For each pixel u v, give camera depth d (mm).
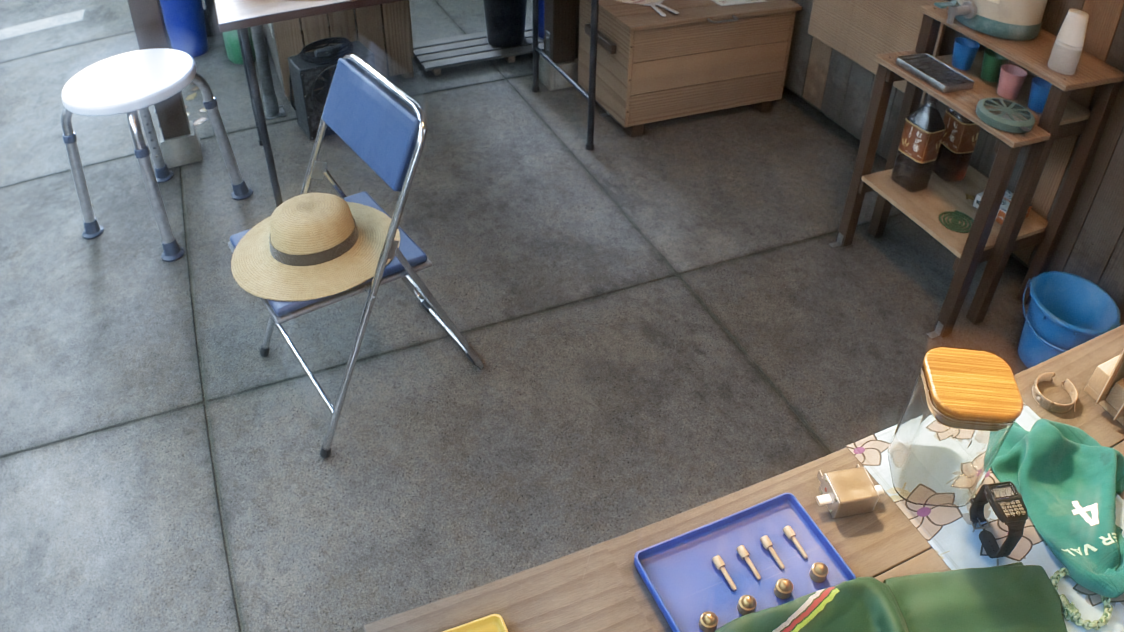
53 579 1652
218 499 1856
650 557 850
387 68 3691
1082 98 2098
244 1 2392
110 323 2320
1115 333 1135
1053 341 2099
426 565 1736
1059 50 1877
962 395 820
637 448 1999
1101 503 873
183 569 1699
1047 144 1972
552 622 795
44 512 1790
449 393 2133
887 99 2328
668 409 2100
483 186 2908
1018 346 2276
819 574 818
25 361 2185
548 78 3502
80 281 2473
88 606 1609
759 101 3337
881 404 2115
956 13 2047
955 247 2199
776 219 2775
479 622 779
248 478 1902
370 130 1758
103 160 3069
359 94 1797
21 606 1592
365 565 1731
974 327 2356
